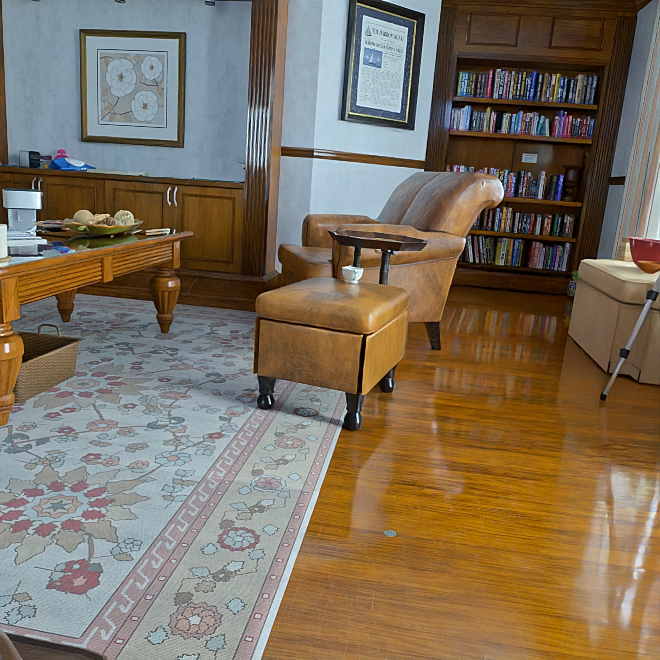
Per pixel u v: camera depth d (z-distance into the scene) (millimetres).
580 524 1551
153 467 1674
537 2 4748
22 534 1326
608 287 3008
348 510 1540
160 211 3962
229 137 4139
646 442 2120
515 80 4971
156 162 4256
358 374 1967
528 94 4984
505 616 1191
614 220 4763
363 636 1111
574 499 1679
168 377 2409
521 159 5314
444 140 5107
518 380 2728
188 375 2450
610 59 4783
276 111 3875
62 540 1317
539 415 2310
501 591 1266
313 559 1329
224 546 1342
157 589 1186
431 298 3038
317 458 1804
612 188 4896
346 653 1068
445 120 5061
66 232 2655
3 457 1662
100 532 1357
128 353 2679
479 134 5090
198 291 4017
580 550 1435
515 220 5229
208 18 3978
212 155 4185
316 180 4146
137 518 1423
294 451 1839
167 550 1312
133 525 1394
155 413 2045
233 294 3985
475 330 3652
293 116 4043
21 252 1993
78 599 1141
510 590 1271
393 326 2198
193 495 1545
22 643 484
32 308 3360
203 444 1839
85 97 4193
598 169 4973
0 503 1438
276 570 1273
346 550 1371
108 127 4224
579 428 2207
